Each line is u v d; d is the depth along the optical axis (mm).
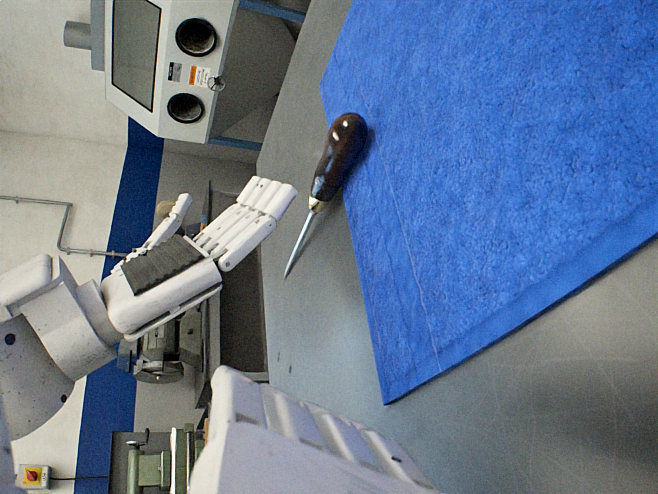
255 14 1730
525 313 170
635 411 125
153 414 1995
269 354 559
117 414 1936
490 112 199
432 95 248
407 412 249
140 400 2011
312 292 425
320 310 400
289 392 465
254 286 2608
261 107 2798
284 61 2071
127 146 2895
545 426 158
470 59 215
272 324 558
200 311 2146
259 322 2480
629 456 124
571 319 153
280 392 165
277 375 515
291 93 581
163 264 323
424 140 253
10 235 2236
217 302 2010
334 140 311
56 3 2022
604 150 141
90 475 1746
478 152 206
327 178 345
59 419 1828
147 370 1864
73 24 2024
